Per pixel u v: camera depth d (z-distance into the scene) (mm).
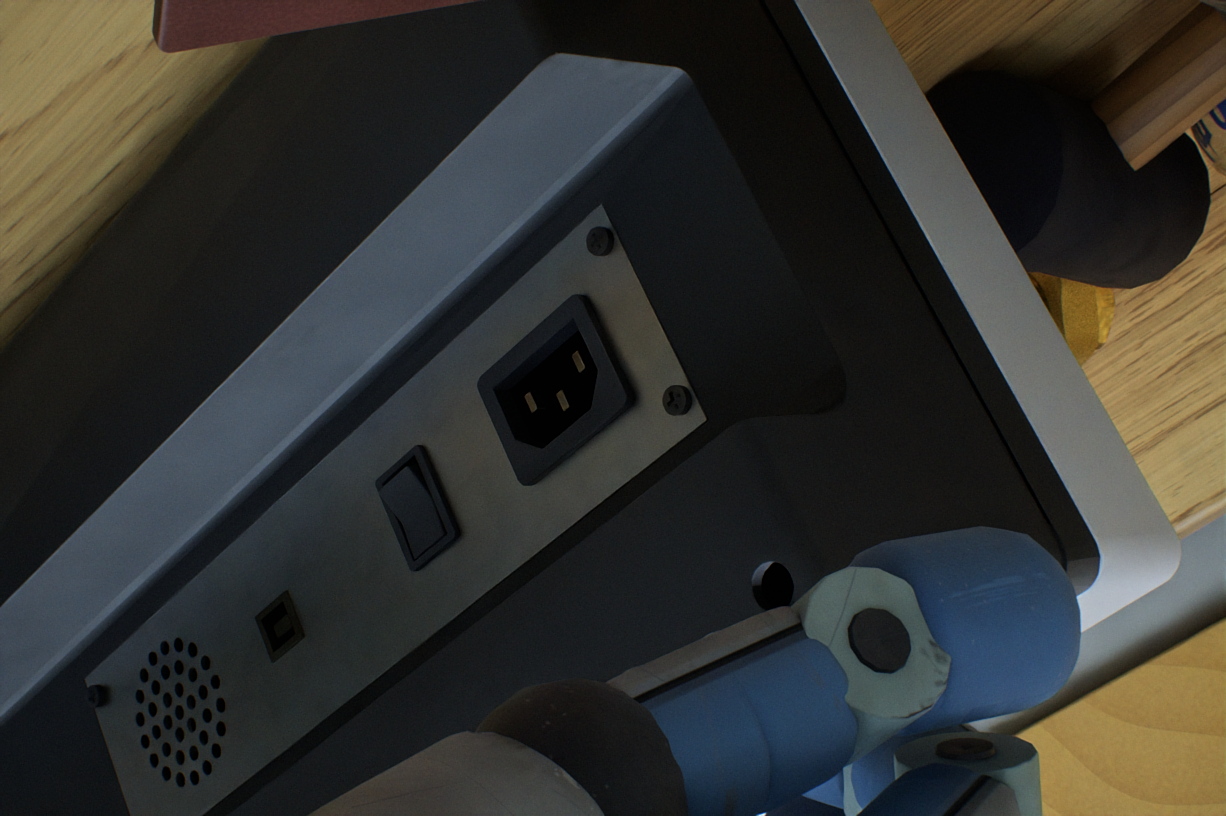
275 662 406
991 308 354
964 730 187
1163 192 545
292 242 354
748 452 288
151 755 435
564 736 145
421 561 375
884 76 381
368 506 388
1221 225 691
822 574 281
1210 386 690
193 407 373
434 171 330
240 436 391
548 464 352
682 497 296
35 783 465
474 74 323
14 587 414
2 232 404
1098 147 515
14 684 461
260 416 387
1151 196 541
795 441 294
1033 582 170
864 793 189
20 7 344
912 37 495
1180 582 737
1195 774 716
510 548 362
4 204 395
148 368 382
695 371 333
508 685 320
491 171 338
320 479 397
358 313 365
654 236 339
